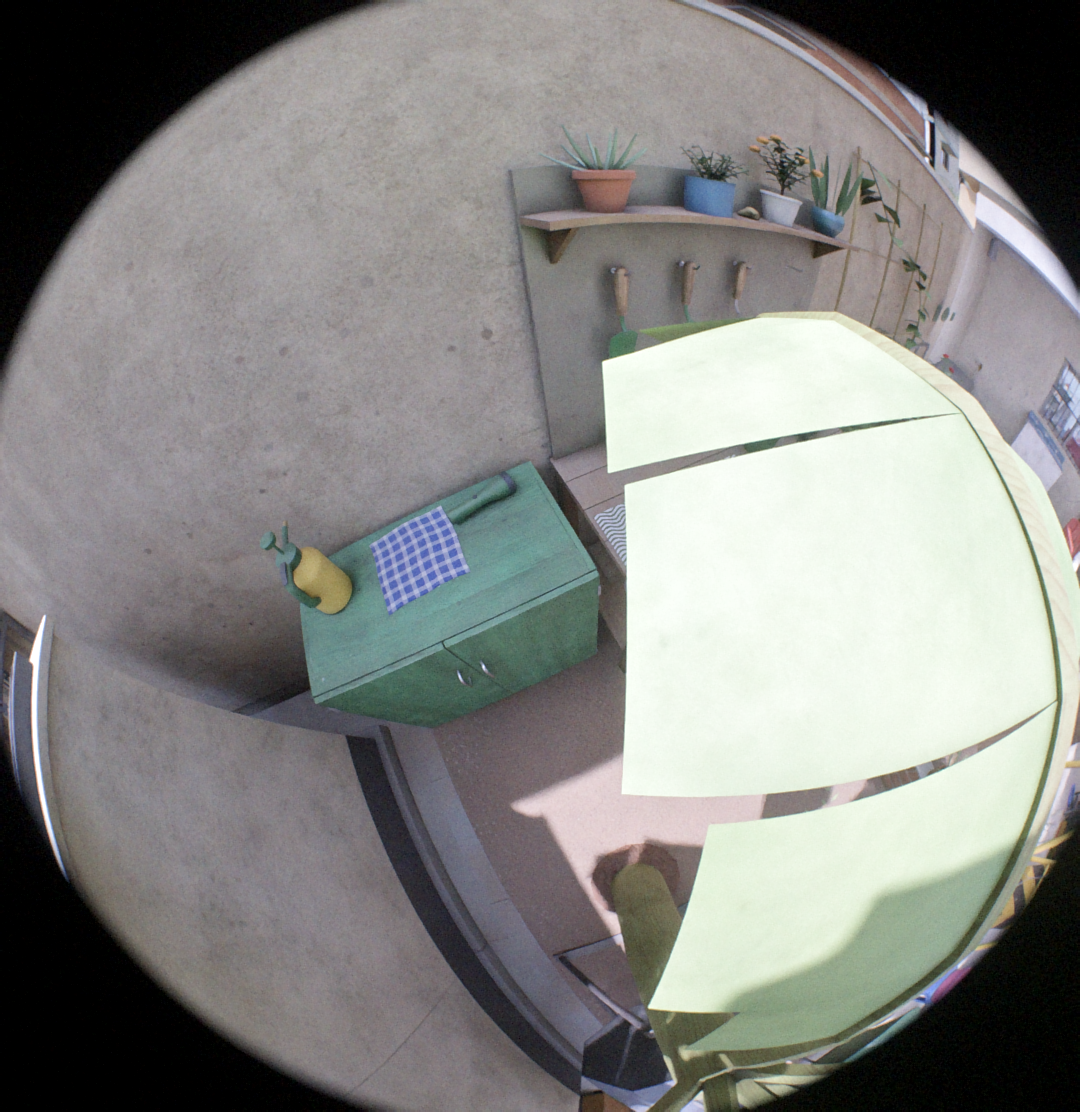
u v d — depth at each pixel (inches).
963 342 72.42
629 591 6.76
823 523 5.33
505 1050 14.32
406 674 32.30
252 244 11.43
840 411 5.78
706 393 8.14
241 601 35.66
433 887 39.86
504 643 36.57
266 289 14.82
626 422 8.65
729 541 6.13
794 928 2.78
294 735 34.58
